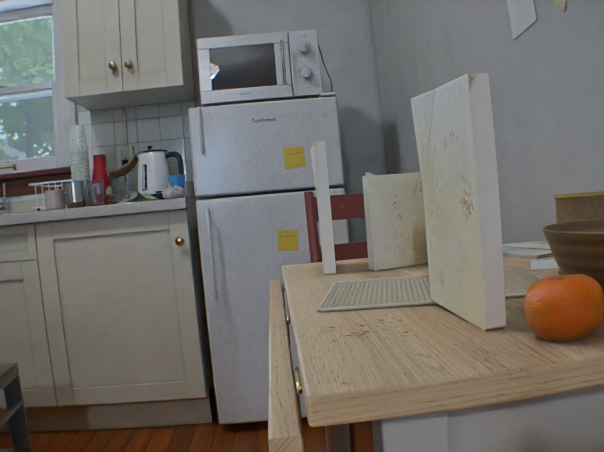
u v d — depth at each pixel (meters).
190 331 2.306
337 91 2.878
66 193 2.271
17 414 1.758
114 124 2.814
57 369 2.280
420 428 0.411
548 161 1.180
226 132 2.211
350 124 2.887
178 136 2.834
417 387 0.373
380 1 2.631
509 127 1.365
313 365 0.438
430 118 0.576
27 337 2.276
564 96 1.080
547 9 1.098
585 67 0.988
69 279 2.279
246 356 2.243
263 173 2.224
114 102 2.669
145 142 2.827
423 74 2.064
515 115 1.322
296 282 0.904
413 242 0.983
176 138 2.835
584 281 0.423
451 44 1.719
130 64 2.422
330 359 0.450
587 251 0.521
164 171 2.536
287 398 0.446
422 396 0.373
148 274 2.297
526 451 0.431
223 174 2.215
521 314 0.536
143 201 2.250
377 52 2.829
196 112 2.202
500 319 0.488
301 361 0.453
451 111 0.518
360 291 0.740
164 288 2.302
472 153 0.481
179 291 2.298
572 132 1.066
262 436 2.209
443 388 0.374
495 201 0.481
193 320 2.305
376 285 0.777
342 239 2.249
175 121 2.831
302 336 0.537
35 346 2.271
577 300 0.414
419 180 0.985
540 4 1.124
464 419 0.427
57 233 2.263
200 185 2.212
